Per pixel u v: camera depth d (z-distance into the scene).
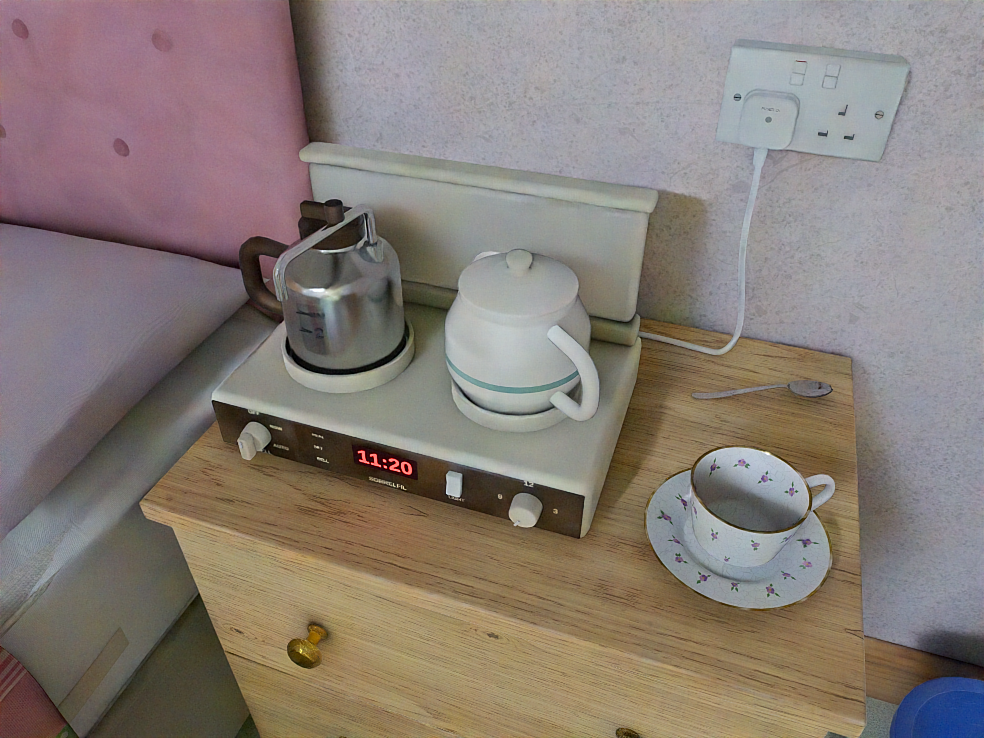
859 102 0.629
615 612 0.543
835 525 0.606
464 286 0.567
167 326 0.763
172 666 0.814
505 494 0.579
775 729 0.531
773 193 0.734
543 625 0.534
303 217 0.605
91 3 0.775
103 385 0.688
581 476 0.560
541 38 0.721
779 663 0.510
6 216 1.028
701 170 0.745
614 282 0.655
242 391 0.638
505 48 0.738
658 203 0.781
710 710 0.543
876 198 0.703
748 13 0.648
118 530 0.683
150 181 0.897
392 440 0.594
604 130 0.754
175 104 0.817
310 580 0.627
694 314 0.844
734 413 0.716
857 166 0.692
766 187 0.732
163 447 0.739
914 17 0.607
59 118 0.887
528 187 0.626
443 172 0.646
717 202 0.758
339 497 0.631
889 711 1.087
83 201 0.957
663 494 0.609
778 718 0.522
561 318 0.556
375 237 0.595
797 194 0.726
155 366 0.744
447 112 0.800
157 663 0.798
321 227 0.591
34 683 0.583
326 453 0.626
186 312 0.786
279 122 0.788
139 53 0.793
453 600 0.551
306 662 0.651
